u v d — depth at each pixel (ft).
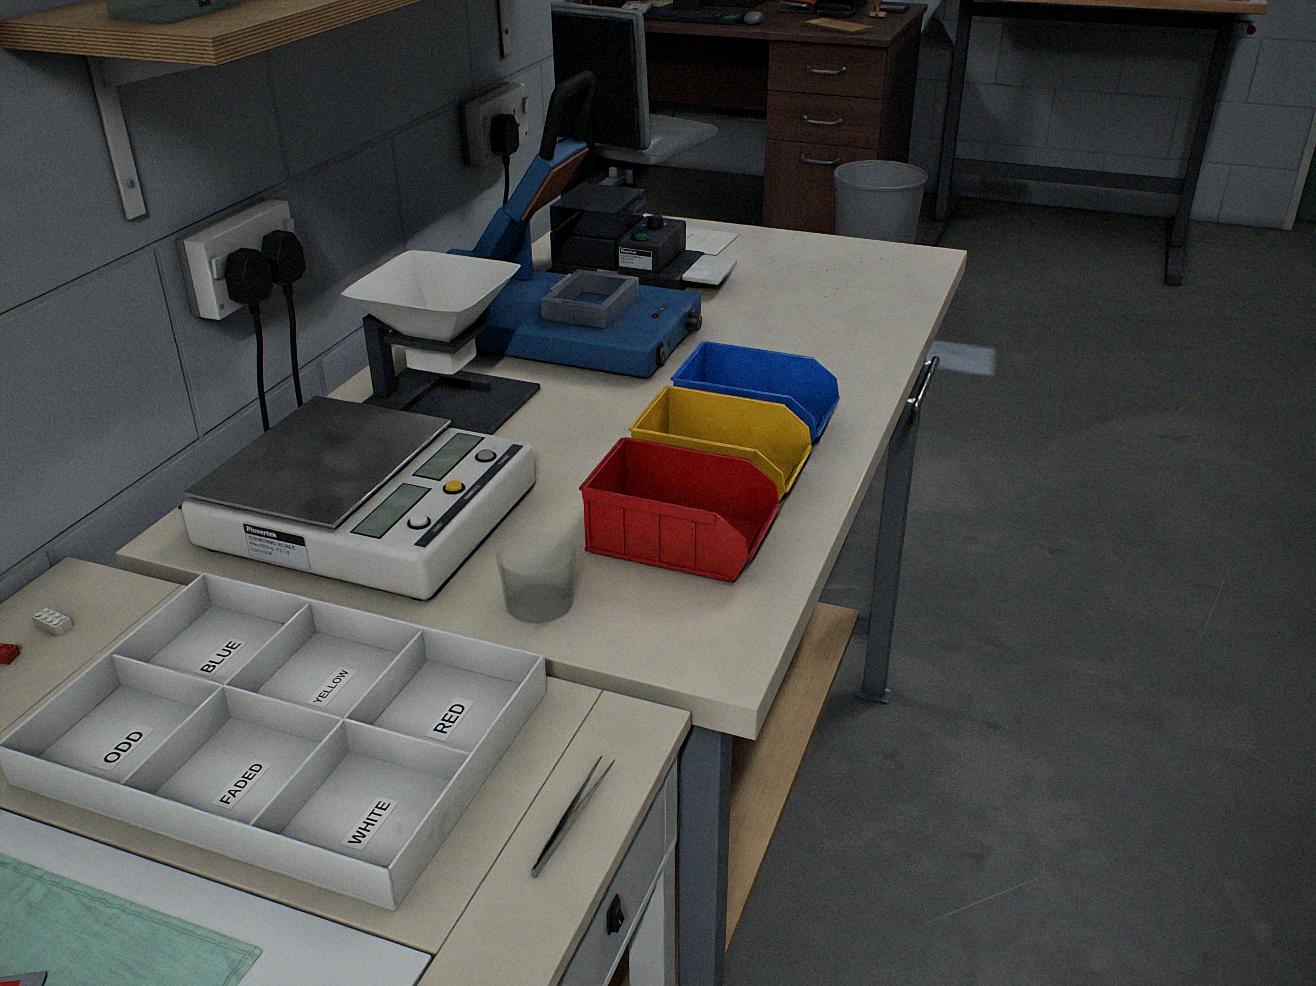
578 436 4.516
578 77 4.706
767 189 14.452
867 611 7.363
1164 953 5.942
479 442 4.086
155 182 3.939
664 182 16.789
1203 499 9.550
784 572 3.753
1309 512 9.374
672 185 16.668
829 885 6.317
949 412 10.849
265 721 3.137
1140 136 14.982
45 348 3.643
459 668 3.349
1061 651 7.948
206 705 3.076
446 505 3.746
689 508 3.610
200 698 3.190
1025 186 15.778
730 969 5.884
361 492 3.754
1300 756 7.099
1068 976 5.835
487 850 2.806
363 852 2.787
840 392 4.810
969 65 15.286
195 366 4.278
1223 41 12.868
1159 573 8.694
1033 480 9.821
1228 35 12.824
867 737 7.266
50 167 3.540
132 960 2.553
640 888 3.180
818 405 4.589
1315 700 7.517
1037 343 12.103
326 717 3.034
